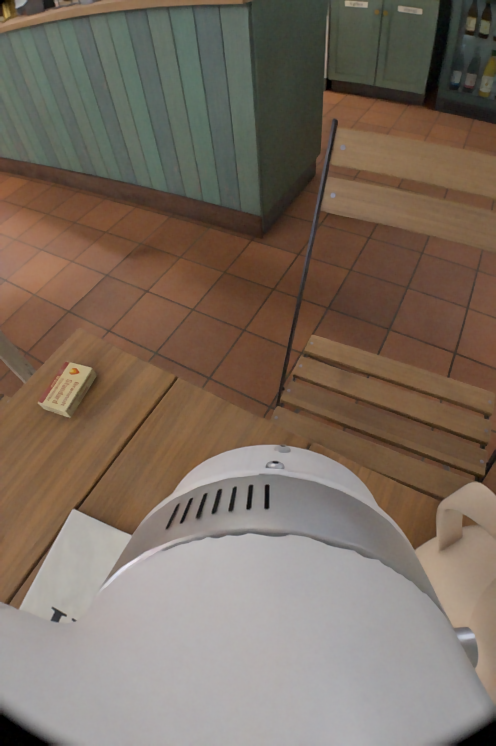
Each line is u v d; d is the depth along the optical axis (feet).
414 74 7.735
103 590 0.200
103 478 1.073
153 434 1.145
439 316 4.497
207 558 0.178
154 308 4.926
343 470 0.401
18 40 4.903
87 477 1.077
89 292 5.212
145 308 4.939
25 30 4.696
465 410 3.750
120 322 4.824
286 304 4.794
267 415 3.890
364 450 2.078
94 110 5.361
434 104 8.378
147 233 5.925
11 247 6.074
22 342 4.759
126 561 0.214
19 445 1.152
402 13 6.894
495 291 4.677
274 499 0.227
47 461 1.114
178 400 1.209
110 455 1.114
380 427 2.150
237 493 0.238
